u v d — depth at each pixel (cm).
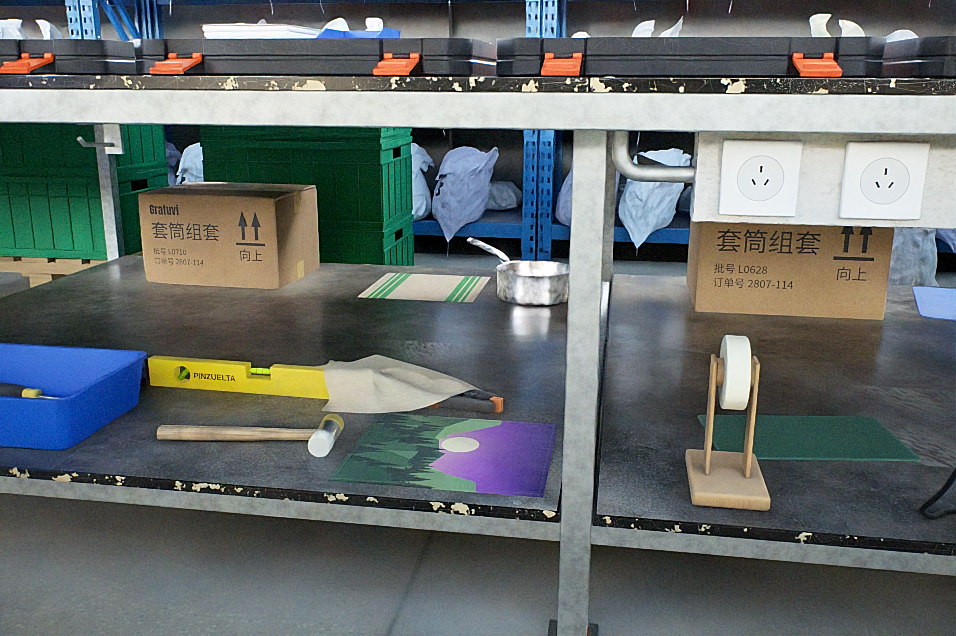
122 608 127.8
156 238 240.4
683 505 116.9
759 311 214.0
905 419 147.3
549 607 128.6
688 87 91.2
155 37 451.7
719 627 124.0
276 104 98.9
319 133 276.7
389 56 104.2
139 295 230.0
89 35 384.4
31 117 104.2
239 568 138.5
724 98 90.9
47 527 150.9
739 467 123.4
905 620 125.9
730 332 198.4
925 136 94.1
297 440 137.5
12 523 152.2
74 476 125.8
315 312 213.9
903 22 393.2
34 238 303.1
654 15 409.6
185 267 240.9
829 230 206.5
